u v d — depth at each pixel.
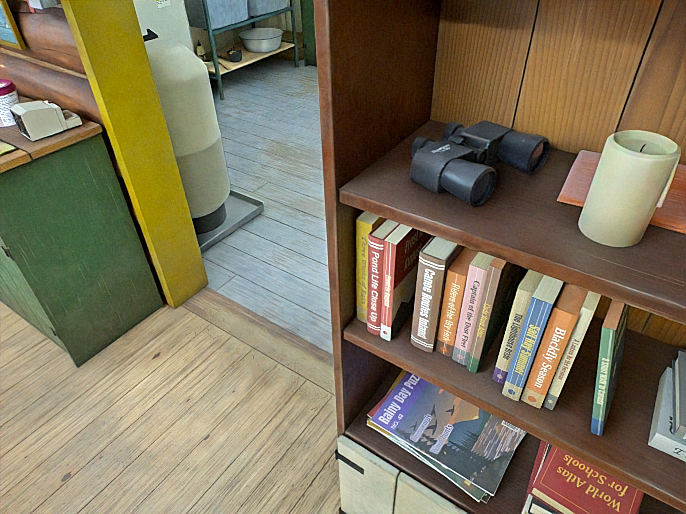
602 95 0.644
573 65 0.644
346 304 0.793
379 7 0.574
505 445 0.950
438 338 0.759
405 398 1.040
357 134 0.634
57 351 1.811
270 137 3.238
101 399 1.639
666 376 0.694
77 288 1.630
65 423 1.570
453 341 0.743
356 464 1.013
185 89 1.922
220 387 1.666
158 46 1.928
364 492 1.069
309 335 1.844
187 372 1.720
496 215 0.583
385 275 0.714
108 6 1.337
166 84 1.876
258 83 4.079
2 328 1.911
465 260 0.685
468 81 0.739
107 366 1.750
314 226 2.411
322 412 1.580
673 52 0.576
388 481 0.969
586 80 0.645
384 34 0.604
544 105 0.693
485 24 0.681
